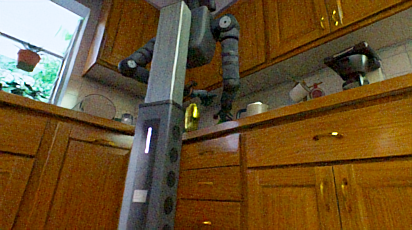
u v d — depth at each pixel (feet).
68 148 3.329
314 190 2.467
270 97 5.666
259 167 3.089
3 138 2.831
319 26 4.074
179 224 3.791
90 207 3.331
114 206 3.573
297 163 2.667
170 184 2.243
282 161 2.801
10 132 2.891
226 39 3.237
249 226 2.864
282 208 2.637
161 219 2.057
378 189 2.076
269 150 2.977
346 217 2.166
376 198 2.052
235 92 3.291
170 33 2.898
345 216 2.174
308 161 2.575
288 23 4.617
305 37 4.219
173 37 2.847
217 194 3.391
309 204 2.450
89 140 3.530
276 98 5.529
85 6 6.102
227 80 3.208
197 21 3.224
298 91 4.159
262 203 2.860
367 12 3.537
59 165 3.178
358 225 2.083
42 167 3.093
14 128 2.928
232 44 3.221
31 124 3.062
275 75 5.220
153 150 2.279
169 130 2.333
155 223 1.995
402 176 1.965
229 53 3.209
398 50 3.985
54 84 6.263
